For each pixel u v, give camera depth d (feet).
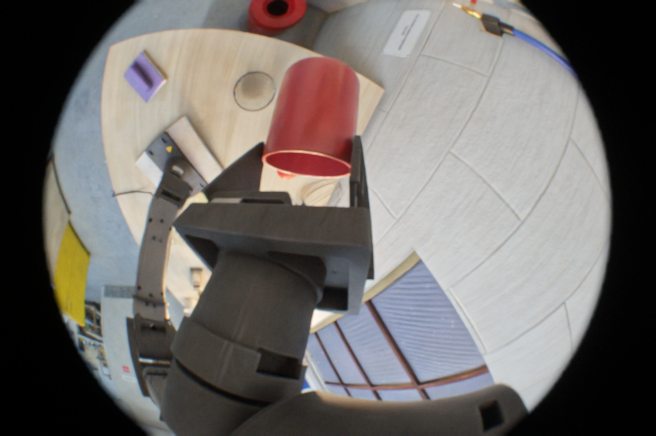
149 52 0.318
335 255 0.181
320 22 2.218
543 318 0.318
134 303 0.352
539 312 0.369
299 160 0.607
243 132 1.166
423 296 1.521
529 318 0.430
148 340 0.315
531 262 0.526
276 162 0.544
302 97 0.365
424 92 1.108
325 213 0.205
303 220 0.200
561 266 0.296
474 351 0.906
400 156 1.409
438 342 1.276
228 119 1.033
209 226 0.206
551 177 0.393
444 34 0.735
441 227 1.134
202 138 1.022
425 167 1.222
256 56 0.786
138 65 0.312
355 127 0.442
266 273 0.203
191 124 0.893
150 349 0.297
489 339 0.661
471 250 0.928
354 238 0.172
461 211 0.998
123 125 0.521
